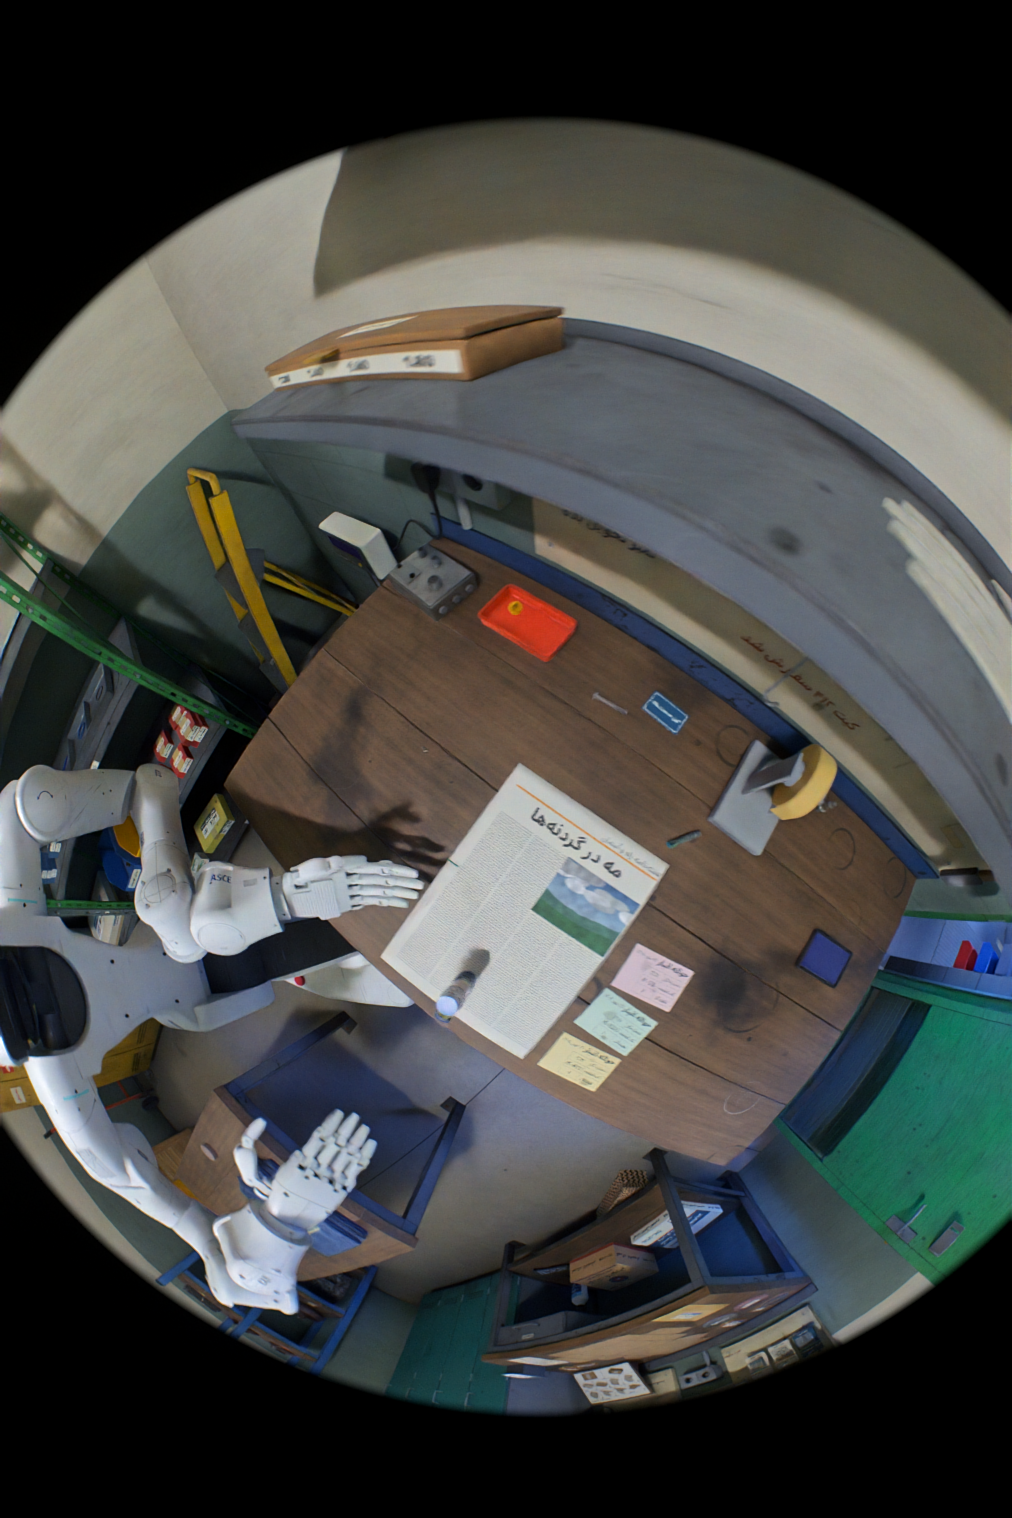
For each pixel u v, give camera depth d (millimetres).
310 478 719
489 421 119
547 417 118
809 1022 420
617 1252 618
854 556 98
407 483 555
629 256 83
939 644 89
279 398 173
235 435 598
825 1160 566
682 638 513
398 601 613
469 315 111
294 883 339
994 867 87
